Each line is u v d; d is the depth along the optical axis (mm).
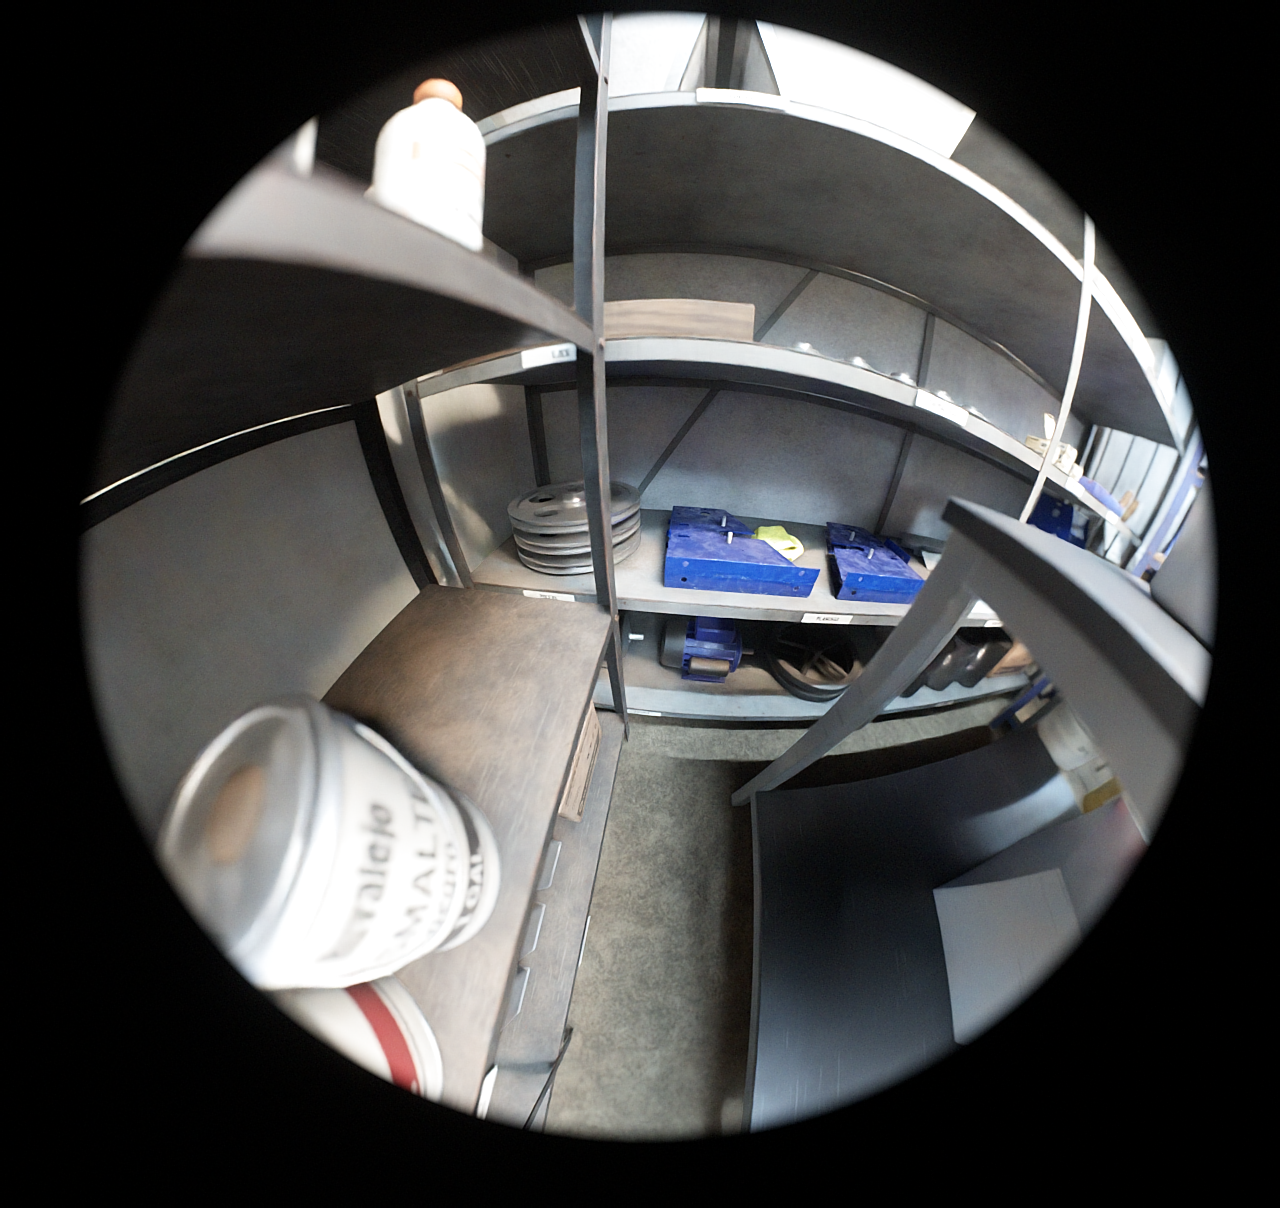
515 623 419
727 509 825
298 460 198
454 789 201
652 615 1047
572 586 506
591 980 214
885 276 305
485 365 274
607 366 451
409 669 320
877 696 214
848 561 530
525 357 266
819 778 615
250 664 140
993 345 294
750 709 709
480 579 520
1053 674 51
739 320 246
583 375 263
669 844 508
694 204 245
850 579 443
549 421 722
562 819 462
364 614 350
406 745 227
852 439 628
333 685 264
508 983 65
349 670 294
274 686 171
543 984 159
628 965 251
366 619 355
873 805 372
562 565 512
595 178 102
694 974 229
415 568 462
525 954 190
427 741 238
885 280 320
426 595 470
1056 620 54
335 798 55
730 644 745
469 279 65
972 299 206
